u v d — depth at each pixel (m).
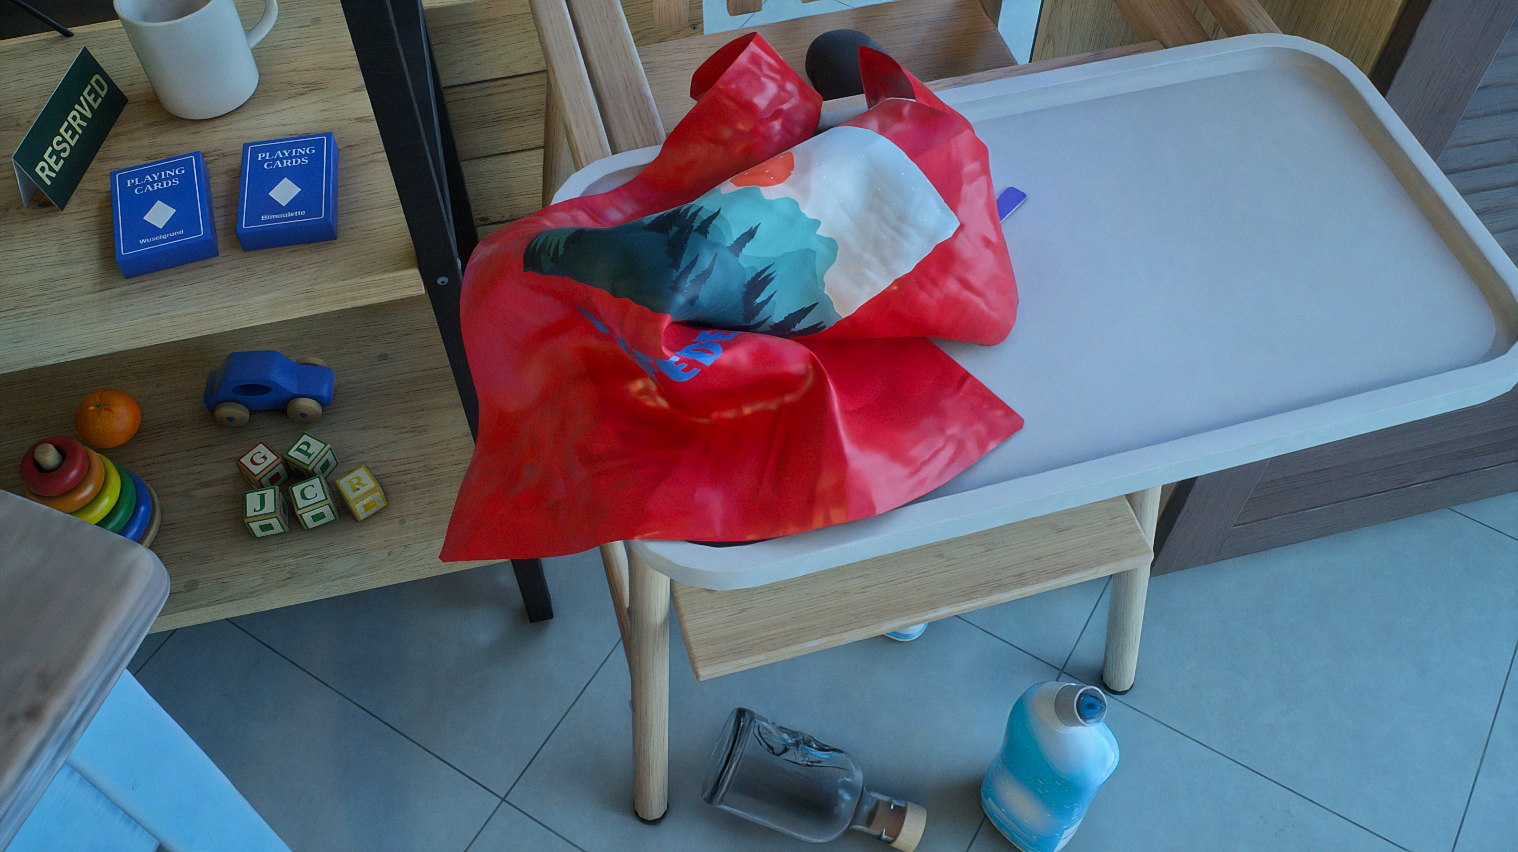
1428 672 1.344
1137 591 1.199
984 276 0.624
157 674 1.345
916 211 0.603
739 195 0.577
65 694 0.525
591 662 1.354
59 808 0.593
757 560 0.571
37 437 1.318
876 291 0.614
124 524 1.213
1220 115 0.744
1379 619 1.378
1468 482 1.330
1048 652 1.359
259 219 0.928
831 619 1.032
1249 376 0.640
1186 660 1.353
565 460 0.612
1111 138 0.733
